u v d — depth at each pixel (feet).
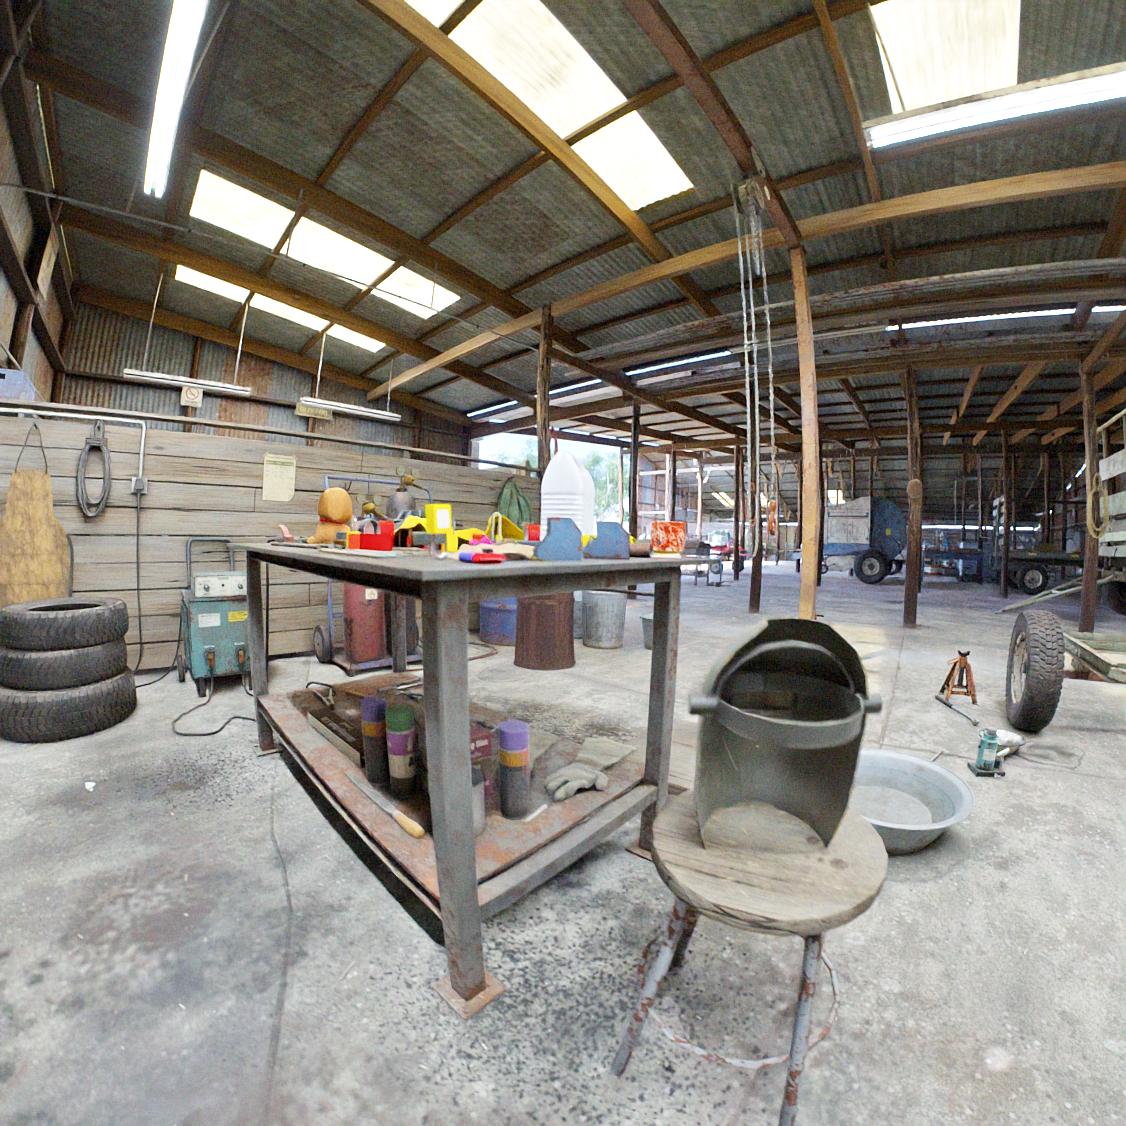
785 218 7.880
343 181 9.834
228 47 5.427
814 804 1.813
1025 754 4.548
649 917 2.827
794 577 38.470
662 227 11.224
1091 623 10.032
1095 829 2.801
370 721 3.215
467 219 11.698
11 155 4.854
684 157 8.819
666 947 1.622
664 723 3.544
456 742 2.015
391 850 2.477
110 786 3.342
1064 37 3.617
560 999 2.106
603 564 2.469
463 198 10.770
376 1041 1.679
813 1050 1.628
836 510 34.398
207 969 1.835
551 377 22.944
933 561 40.928
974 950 2.018
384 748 3.268
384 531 4.104
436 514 2.289
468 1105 1.402
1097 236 7.029
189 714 5.463
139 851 2.632
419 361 21.831
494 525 4.684
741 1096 1.440
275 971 1.977
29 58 3.957
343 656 9.588
